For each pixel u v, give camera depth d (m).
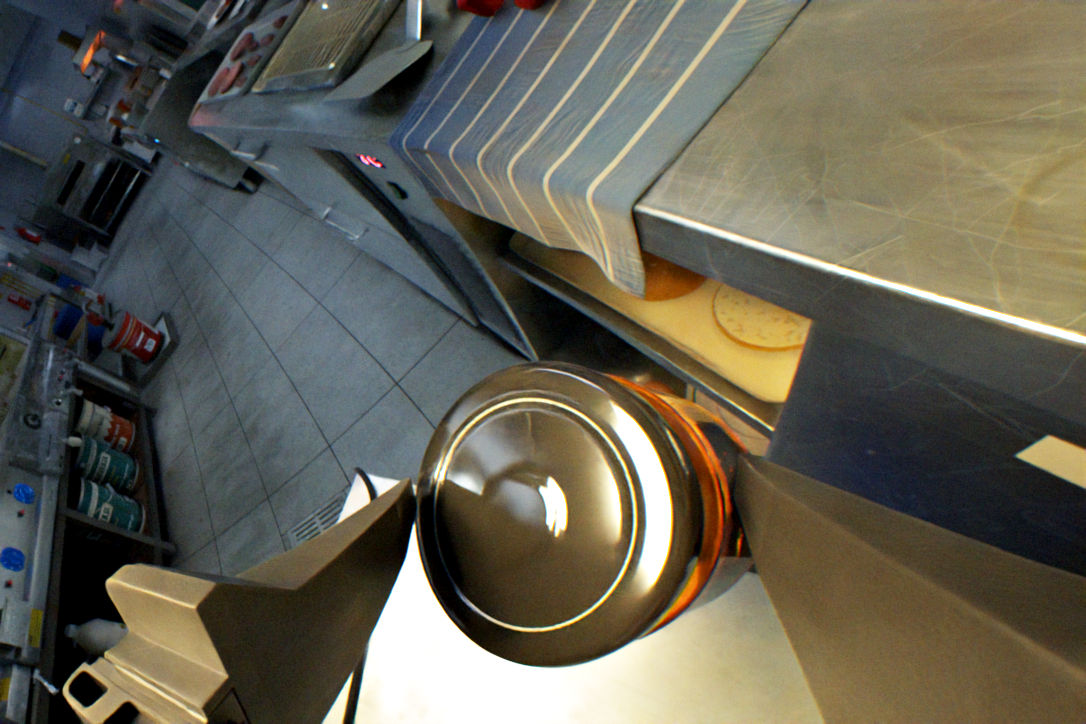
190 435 2.076
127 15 1.941
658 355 0.197
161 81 2.297
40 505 1.615
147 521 1.877
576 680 0.088
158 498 2.118
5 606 1.155
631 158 0.085
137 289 4.017
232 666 0.060
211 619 0.059
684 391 0.260
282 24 0.589
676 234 0.073
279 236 1.928
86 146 5.524
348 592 0.073
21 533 1.502
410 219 0.538
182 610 0.061
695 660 0.050
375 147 0.307
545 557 0.051
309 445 1.299
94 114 5.885
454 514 0.078
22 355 2.553
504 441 0.065
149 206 5.017
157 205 4.642
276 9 0.679
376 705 0.175
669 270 0.178
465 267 0.497
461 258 0.471
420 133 0.237
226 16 1.106
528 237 0.368
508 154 0.158
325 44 0.387
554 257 0.328
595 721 0.073
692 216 0.063
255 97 0.625
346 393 1.217
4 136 6.279
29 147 6.392
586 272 0.283
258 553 1.322
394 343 1.080
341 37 0.359
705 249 0.063
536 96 0.135
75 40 2.348
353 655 0.074
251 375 1.774
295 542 1.191
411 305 1.048
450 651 0.152
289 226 1.865
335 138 0.367
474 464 0.073
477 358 0.791
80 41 2.353
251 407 1.691
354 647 0.074
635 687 0.065
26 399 2.013
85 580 2.413
